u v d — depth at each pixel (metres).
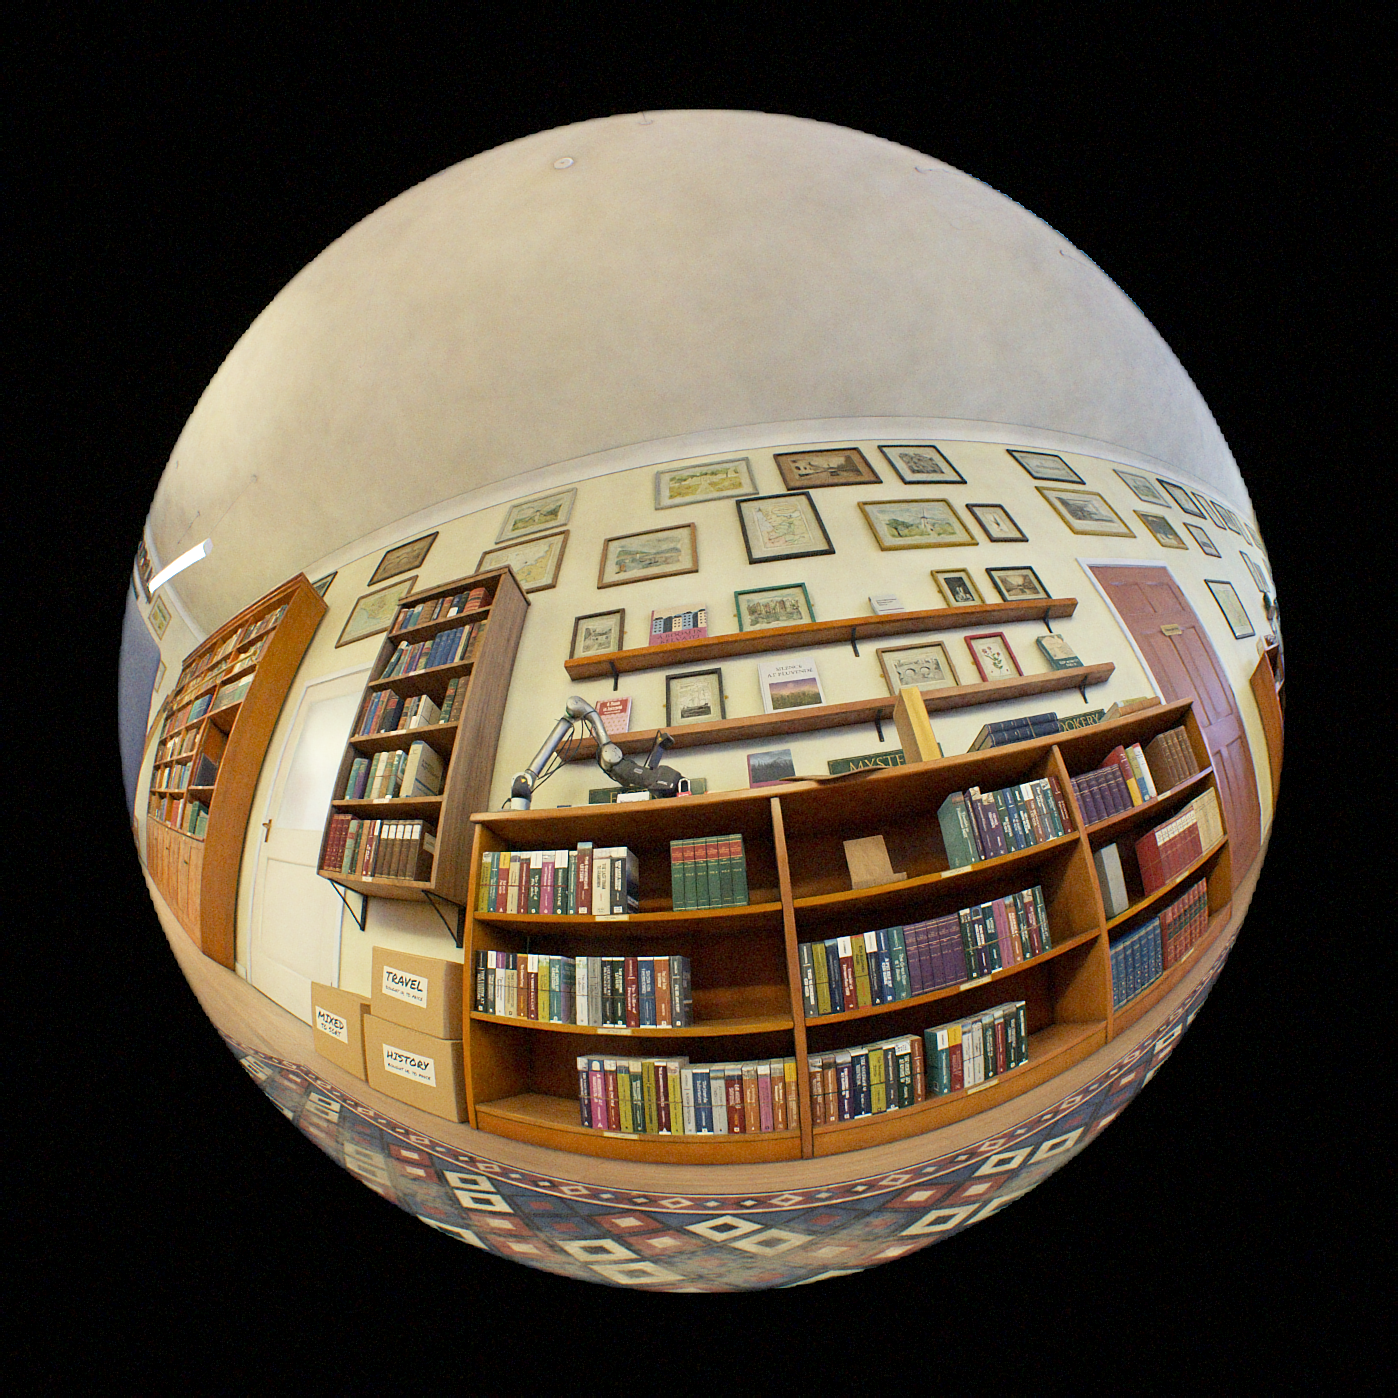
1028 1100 0.547
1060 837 0.958
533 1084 1.073
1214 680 1.354
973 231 1.331
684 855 1.148
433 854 1.453
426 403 2.381
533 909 1.119
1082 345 1.822
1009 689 1.535
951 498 2.331
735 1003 1.182
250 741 1.968
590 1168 0.626
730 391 2.630
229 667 2.112
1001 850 1.003
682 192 1.421
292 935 1.433
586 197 1.377
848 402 2.677
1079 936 0.812
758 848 1.441
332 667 2.424
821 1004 0.889
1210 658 1.426
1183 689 1.401
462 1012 1.014
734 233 1.695
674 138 0.973
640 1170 0.642
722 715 1.742
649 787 1.421
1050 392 2.309
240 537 2.690
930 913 1.223
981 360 2.250
